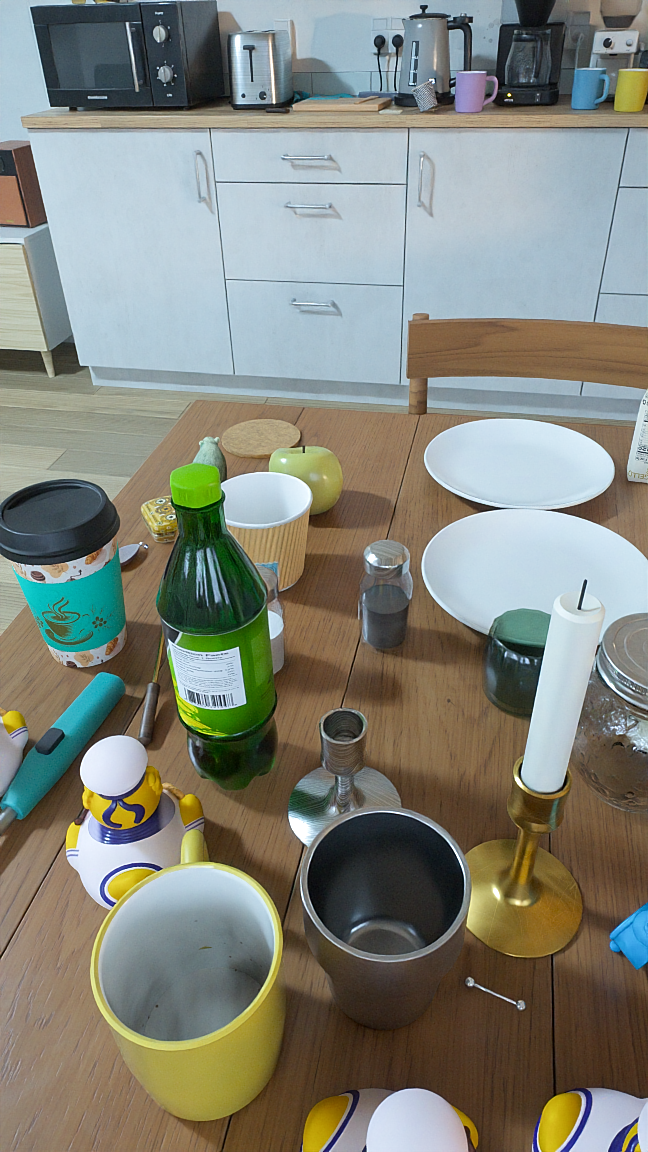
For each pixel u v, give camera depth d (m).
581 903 0.446
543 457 0.862
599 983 0.412
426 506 0.800
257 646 0.445
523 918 0.433
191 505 0.393
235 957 0.411
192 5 2.287
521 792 0.383
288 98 2.392
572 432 0.880
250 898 0.368
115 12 2.231
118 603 0.608
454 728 0.557
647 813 0.496
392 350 2.562
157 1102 0.361
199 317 2.637
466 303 2.422
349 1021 0.400
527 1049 0.387
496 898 0.442
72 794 0.520
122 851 0.442
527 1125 0.361
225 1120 0.366
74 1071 0.384
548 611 0.648
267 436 0.927
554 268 2.308
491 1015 0.400
